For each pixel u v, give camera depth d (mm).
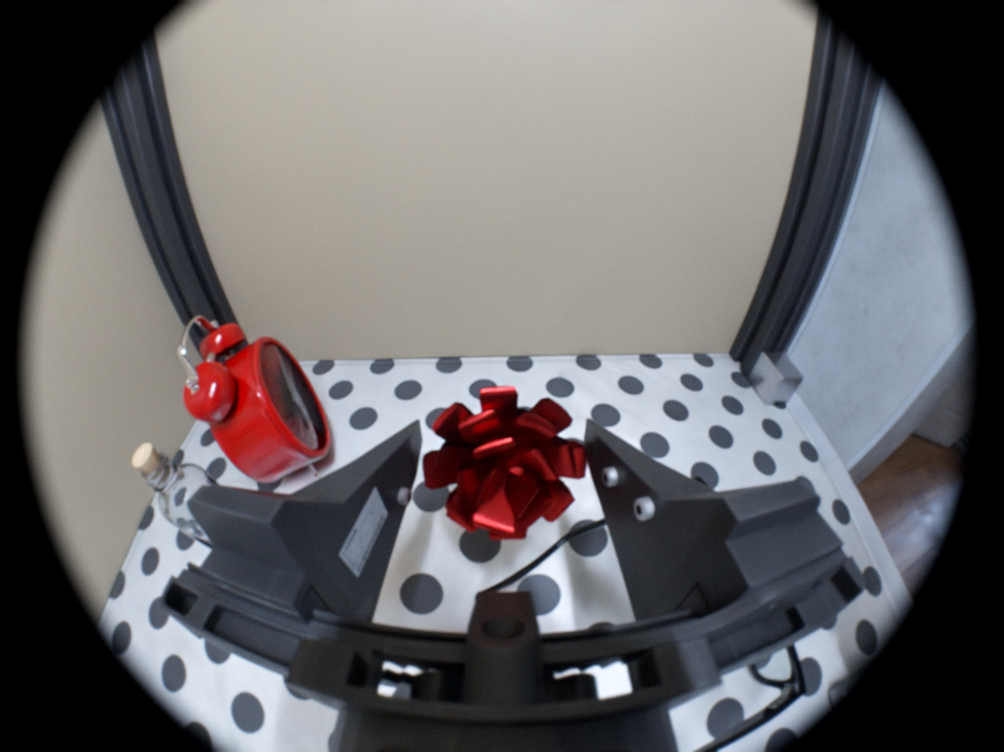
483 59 144
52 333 83
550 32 131
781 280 211
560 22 126
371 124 169
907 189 248
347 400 261
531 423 108
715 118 157
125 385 150
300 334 280
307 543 54
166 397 196
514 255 237
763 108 142
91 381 117
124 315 148
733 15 100
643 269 243
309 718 82
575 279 250
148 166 123
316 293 252
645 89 152
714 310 267
